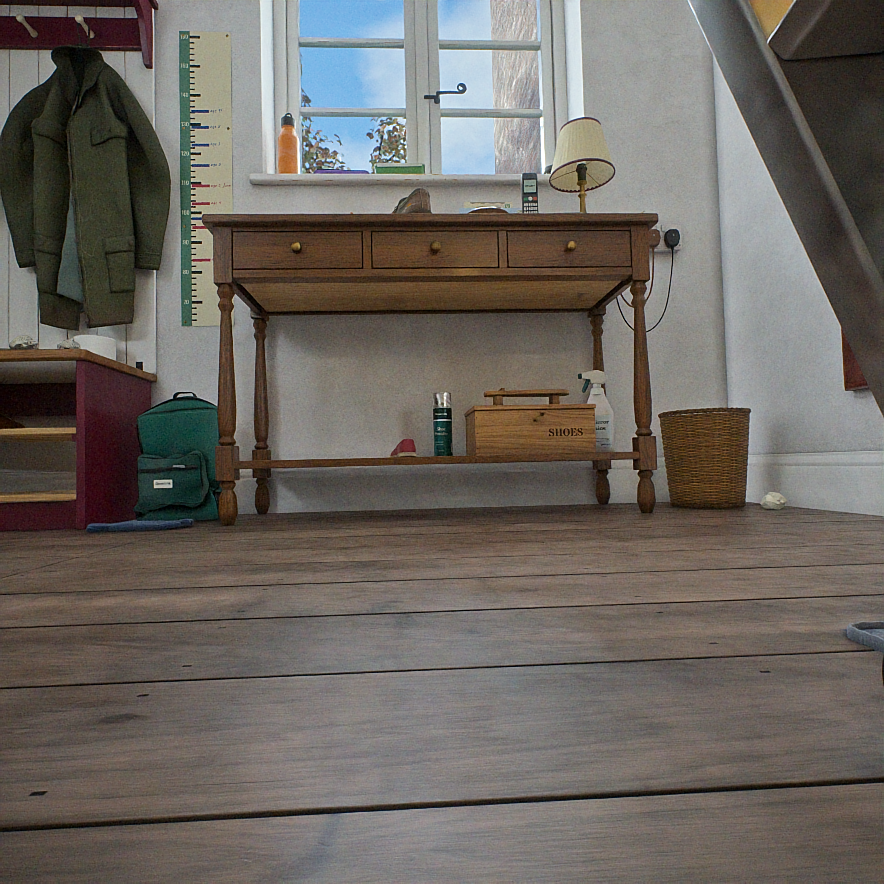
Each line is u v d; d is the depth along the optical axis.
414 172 1.950
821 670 0.372
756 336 1.786
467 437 1.742
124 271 1.768
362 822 0.226
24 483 1.807
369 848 0.210
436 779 0.254
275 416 1.872
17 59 1.859
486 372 1.914
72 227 1.762
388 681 0.372
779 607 0.532
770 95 0.213
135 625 0.524
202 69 1.902
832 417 1.474
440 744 0.286
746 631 0.461
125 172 1.770
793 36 0.194
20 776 0.265
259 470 1.786
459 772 0.260
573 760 0.268
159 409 1.629
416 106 2.143
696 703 0.327
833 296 0.224
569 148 1.732
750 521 1.257
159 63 1.897
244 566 0.831
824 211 0.210
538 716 0.315
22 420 1.830
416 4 2.141
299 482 1.848
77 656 0.439
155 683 0.378
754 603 0.549
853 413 1.404
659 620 0.498
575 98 2.054
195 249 1.878
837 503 1.437
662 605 0.550
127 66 1.877
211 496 1.613
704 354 1.955
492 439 1.567
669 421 1.671
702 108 1.989
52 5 1.873
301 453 1.872
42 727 0.317
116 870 0.202
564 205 1.950
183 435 1.624
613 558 0.821
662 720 0.306
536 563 0.796
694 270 1.965
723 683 0.355
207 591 0.665
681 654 0.410
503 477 1.883
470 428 1.664
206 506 1.606
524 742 0.286
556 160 1.770
